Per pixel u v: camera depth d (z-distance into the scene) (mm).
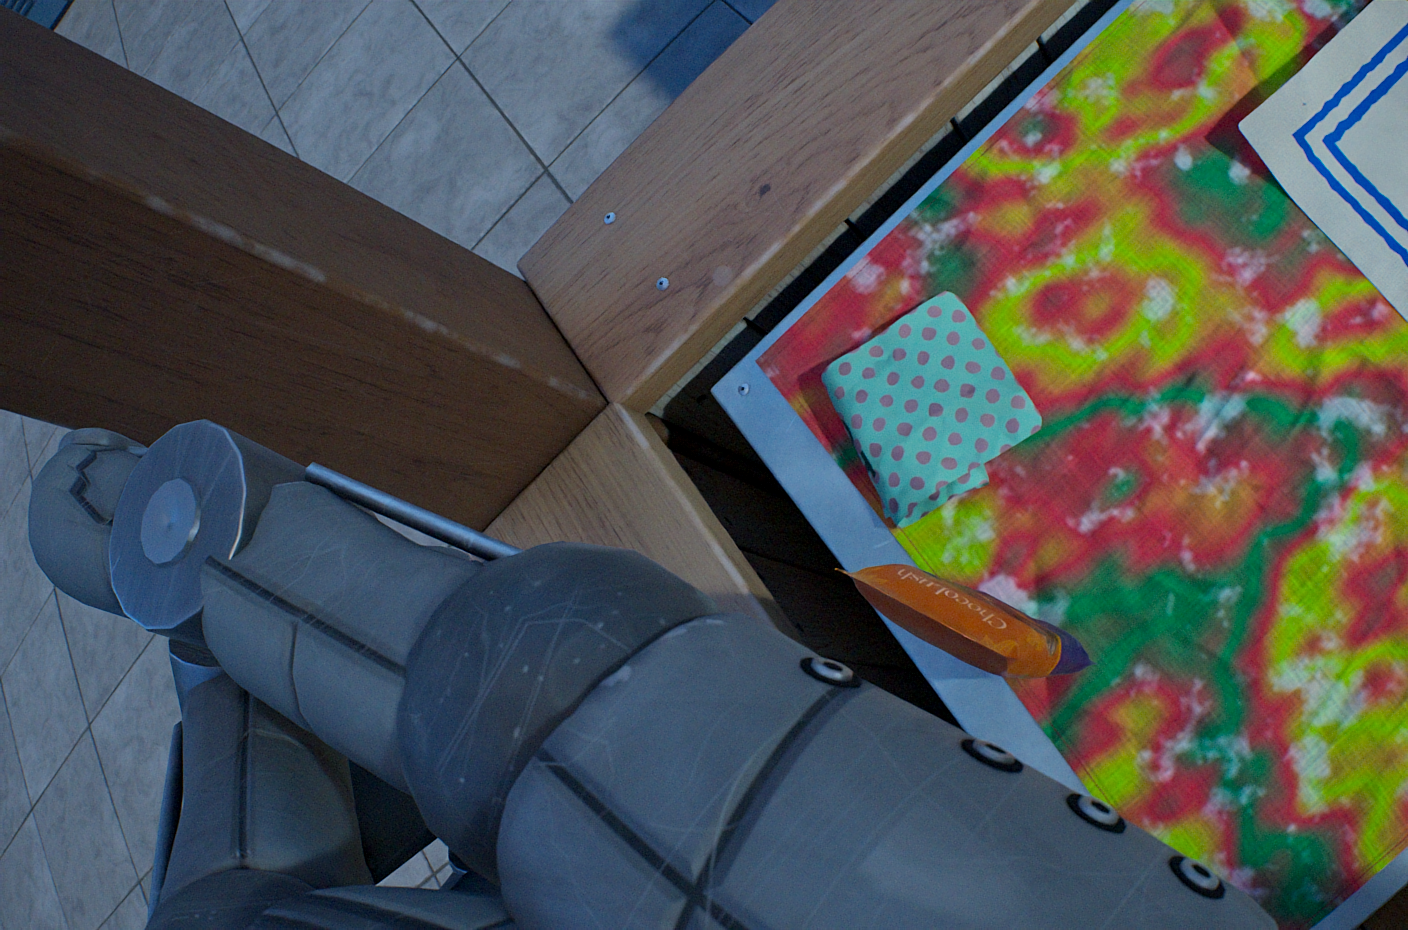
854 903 50
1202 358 552
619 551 78
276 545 86
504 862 64
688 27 2099
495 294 713
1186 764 512
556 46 2280
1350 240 516
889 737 61
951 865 51
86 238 417
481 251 2247
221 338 506
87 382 473
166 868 86
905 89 660
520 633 69
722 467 875
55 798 2758
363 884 84
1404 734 454
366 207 638
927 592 424
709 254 708
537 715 67
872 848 53
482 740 68
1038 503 585
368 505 93
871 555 630
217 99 3035
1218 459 538
